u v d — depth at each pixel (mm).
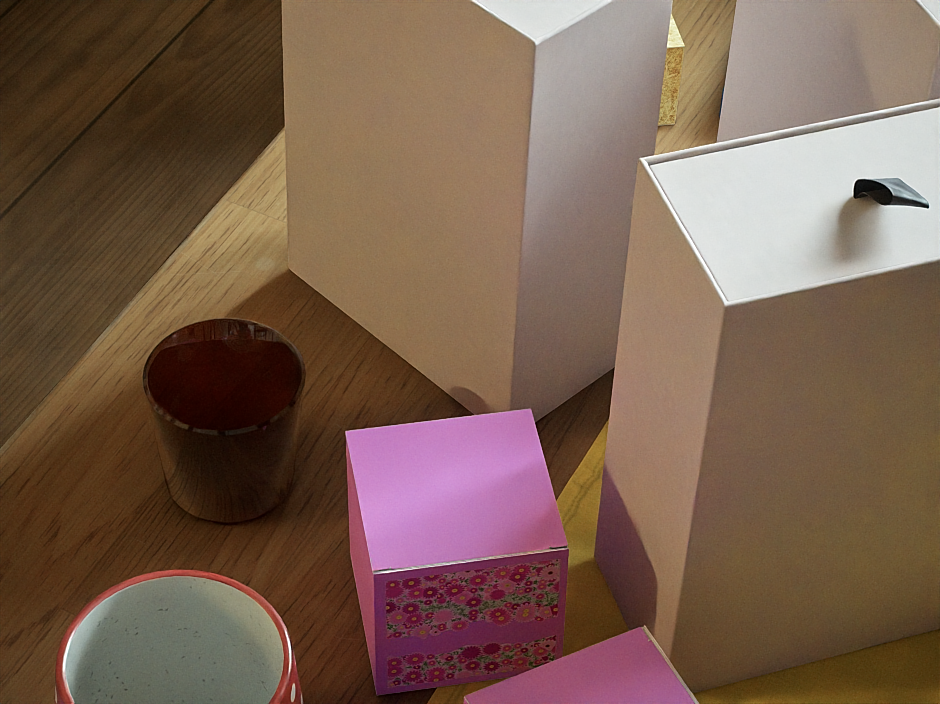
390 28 977
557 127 953
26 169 1860
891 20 957
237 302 1125
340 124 1042
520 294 1005
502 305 1017
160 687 940
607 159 995
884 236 840
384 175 1036
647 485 931
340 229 1087
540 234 990
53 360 1717
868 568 951
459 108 968
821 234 840
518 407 1058
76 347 1727
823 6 1008
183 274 1137
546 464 1060
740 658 966
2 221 1817
